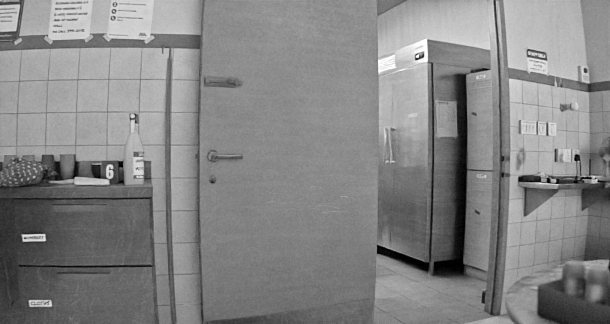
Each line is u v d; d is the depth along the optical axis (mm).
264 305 2181
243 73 2096
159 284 2153
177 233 2175
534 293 860
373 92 2407
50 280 1507
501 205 2812
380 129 4644
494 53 2831
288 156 2210
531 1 2841
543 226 2915
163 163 2143
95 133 2035
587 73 2992
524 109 2818
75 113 2000
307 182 2258
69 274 1507
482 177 3690
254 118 2129
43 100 1945
